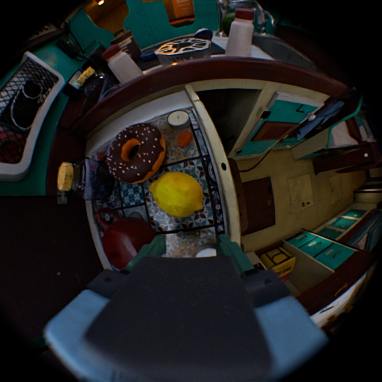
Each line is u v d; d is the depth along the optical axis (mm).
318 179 539
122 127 195
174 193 112
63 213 151
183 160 163
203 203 155
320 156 495
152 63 142
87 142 233
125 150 162
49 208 118
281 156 736
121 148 155
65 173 100
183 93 160
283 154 725
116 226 138
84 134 203
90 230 219
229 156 762
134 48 108
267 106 188
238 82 133
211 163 153
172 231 168
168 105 168
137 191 182
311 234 454
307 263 293
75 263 140
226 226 150
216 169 154
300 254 397
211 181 152
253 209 849
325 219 474
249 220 858
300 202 660
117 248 129
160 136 140
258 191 835
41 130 88
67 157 170
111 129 205
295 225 676
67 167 104
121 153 156
